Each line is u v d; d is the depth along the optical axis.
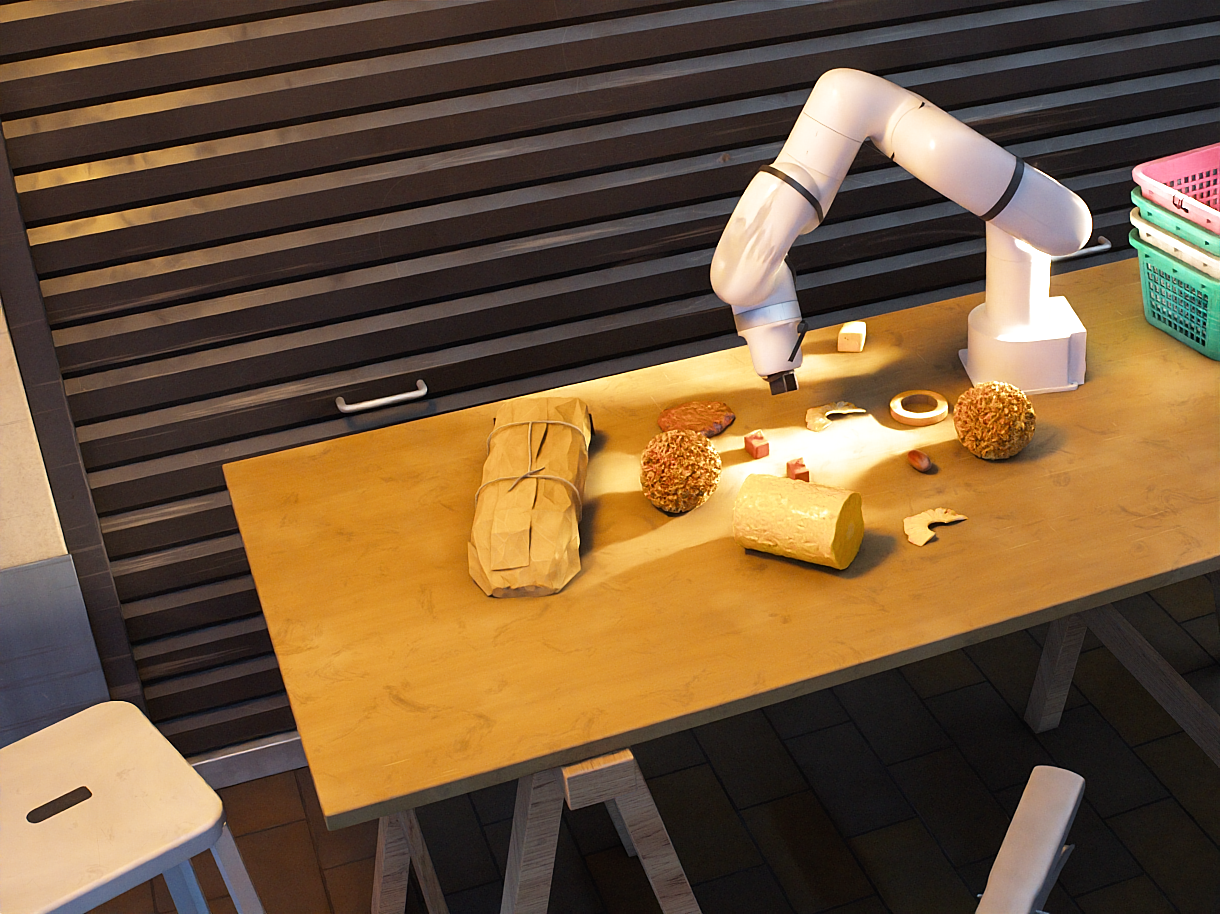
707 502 2.113
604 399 2.338
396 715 1.787
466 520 2.097
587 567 2.004
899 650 1.854
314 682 1.837
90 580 2.550
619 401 2.332
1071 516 2.059
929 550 2.010
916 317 2.511
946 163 2.025
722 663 1.845
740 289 2.062
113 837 1.772
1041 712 2.857
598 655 1.863
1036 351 2.283
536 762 1.731
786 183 2.037
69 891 1.705
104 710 1.952
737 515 1.981
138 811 1.806
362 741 1.753
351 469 2.206
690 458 2.063
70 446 2.451
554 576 1.954
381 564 2.022
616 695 1.805
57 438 2.439
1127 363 2.373
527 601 1.951
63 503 2.483
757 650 1.862
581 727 1.762
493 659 1.863
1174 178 2.429
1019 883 1.562
